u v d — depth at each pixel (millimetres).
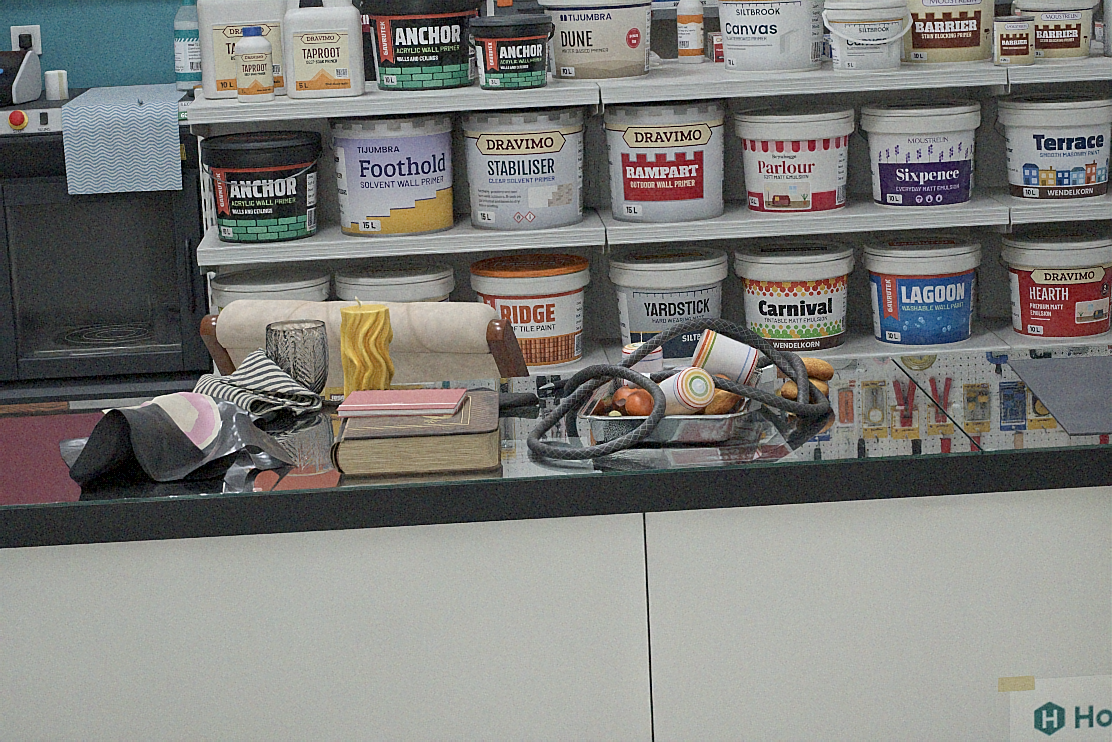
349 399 3180
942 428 3188
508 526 3028
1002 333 6650
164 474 3060
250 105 6241
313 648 3042
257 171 6315
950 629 3081
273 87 6319
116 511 2968
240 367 3463
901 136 6403
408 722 3065
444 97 6265
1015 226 6847
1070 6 6423
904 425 3214
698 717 3084
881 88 6317
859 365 3607
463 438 3023
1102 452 3019
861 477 3009
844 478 3008
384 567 3029
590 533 3035
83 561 3008
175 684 3041
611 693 3072
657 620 3059
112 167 6758
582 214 6495
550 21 6329
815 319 6471
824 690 3086
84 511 2966
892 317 6516
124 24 7408
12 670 3027
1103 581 3080
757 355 3314
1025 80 6335
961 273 6482
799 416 3228
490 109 6460
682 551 3045
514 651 3056
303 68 6308
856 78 6311
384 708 3060
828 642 3075
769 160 6408
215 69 6418
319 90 6318
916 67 6455
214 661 3038
